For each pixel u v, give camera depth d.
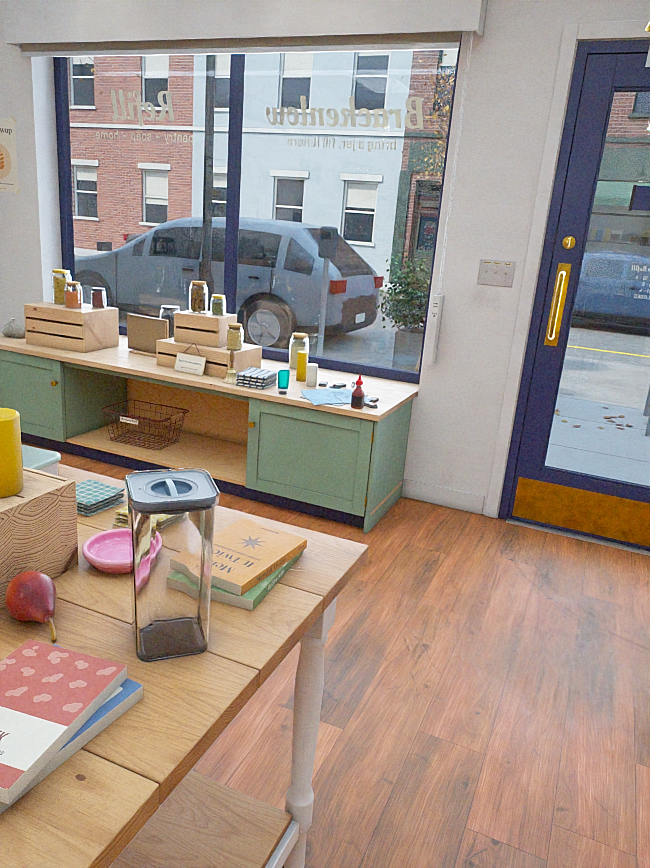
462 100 2.984
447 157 3.066
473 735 1.891
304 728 1.298
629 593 2.747
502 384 3.216
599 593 2.727
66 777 0.689
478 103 2.961
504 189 3.003
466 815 1.629
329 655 2.190
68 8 3.531
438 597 2.595
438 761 1.787
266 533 1.181
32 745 0.680
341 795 1.655
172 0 3.291
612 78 2.740
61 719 0.717
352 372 3.693
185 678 0.850
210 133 6.615
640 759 1.855
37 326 3.702
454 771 1.759
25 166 4.038
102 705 0.767
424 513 3.366
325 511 3.201
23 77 3.887
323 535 1.273
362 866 1.477
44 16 3.600
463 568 2.839
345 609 2.461
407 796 1.669
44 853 0.608
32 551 0.996
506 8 2.830
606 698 2.094
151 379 3.388
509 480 3.313
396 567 2.800
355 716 1.926
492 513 3.377
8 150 4.058
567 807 1.677
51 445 3.822
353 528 3.131
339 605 2.484
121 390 4.069
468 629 2.400
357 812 1.611
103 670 0.798
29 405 3.745
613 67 2.730
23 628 0.923
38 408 3.723
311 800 1.364
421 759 1.789
